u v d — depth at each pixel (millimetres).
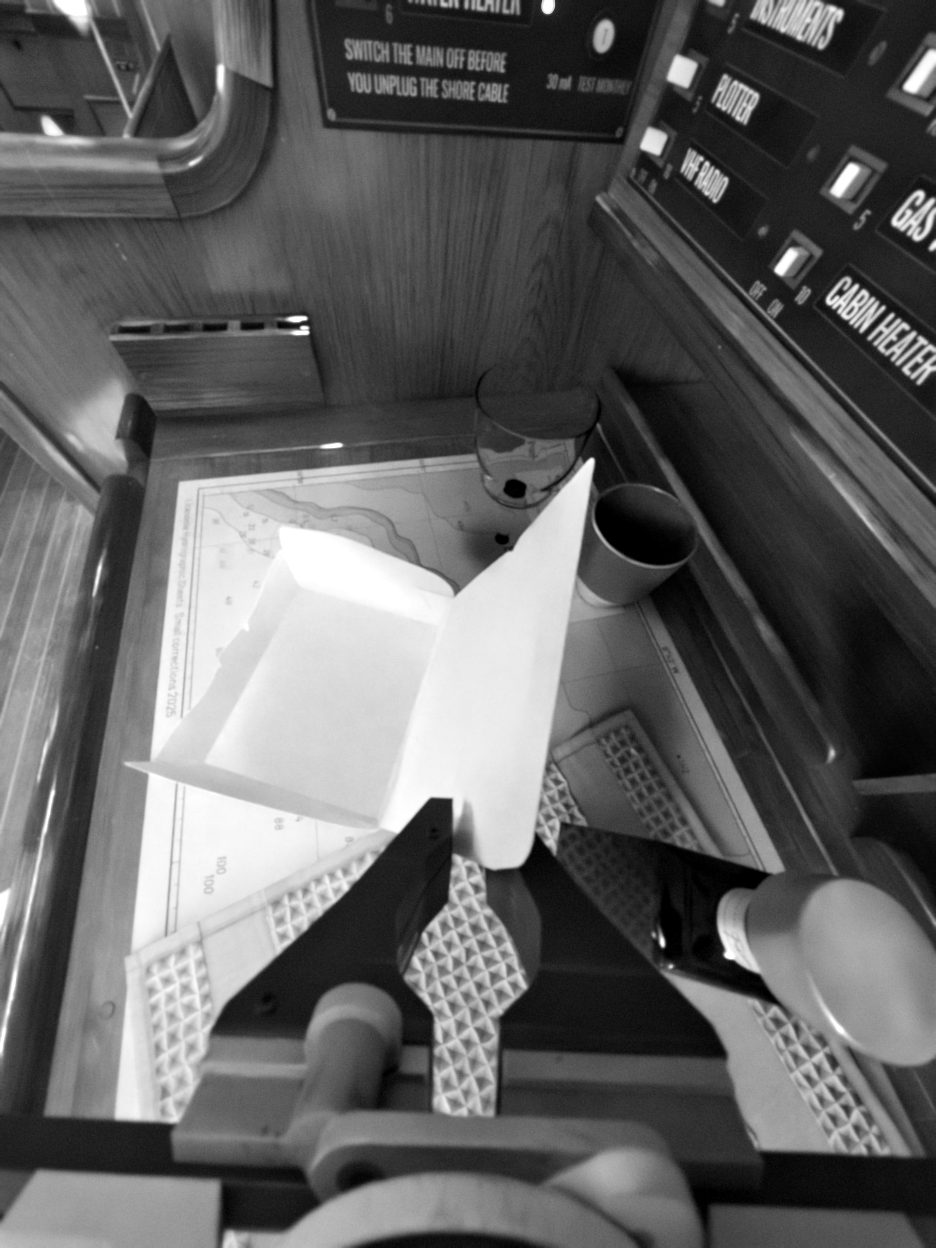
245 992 83
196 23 1464
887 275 186
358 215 335
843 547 207
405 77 277
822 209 207
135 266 333
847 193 191
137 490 379
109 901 246
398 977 87
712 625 374
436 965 241
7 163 267
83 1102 208
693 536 301
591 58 287
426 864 123
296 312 385
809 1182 65
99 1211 60
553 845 276
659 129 293
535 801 109
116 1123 70
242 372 387
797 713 324
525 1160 55
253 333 362
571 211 363
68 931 237
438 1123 56
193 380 384
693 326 277
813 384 221
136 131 1053
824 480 212
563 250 388
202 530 374
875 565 195
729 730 330
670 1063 74
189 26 1466
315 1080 62
